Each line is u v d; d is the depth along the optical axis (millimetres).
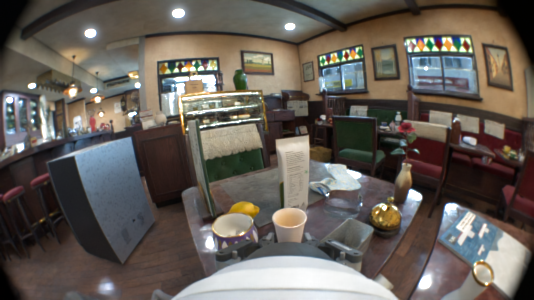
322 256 86
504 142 582
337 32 2638
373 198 414
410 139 306
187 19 1996
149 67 2290
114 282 640
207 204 412
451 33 894
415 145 1079
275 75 3576
